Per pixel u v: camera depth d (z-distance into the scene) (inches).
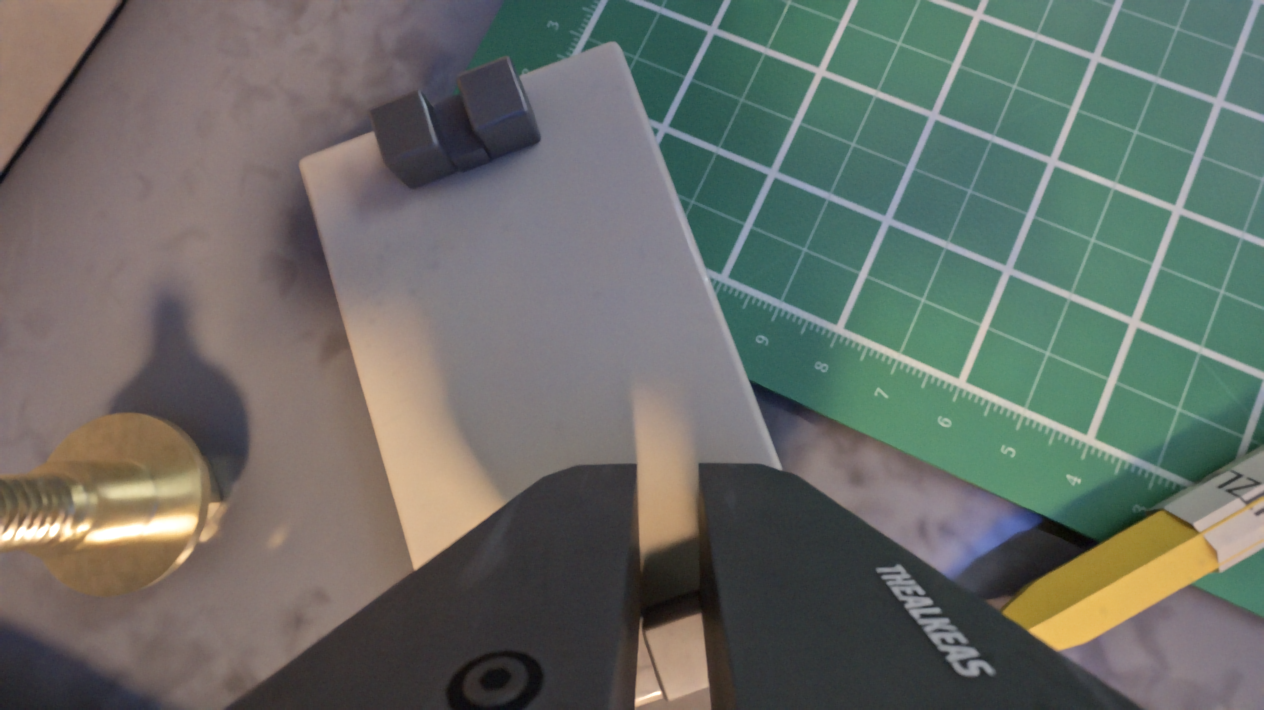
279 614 4.93
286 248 5.42
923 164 5.04
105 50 5.85
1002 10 5.21
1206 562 4.02
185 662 4.92
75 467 4.11
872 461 4.81
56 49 5.51
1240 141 4.90
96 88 5.79
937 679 2.06
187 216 5.53
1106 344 4.73
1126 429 4.62
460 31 5.64
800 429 4.88
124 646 4.97
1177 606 4.51
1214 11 5.08
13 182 5.70
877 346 4.84
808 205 5.05
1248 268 4.75
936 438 4.70
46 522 3.83
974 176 5.00
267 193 5.51
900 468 4.79
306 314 5.31
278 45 5.74
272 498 5.08
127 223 5.55
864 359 4.83
